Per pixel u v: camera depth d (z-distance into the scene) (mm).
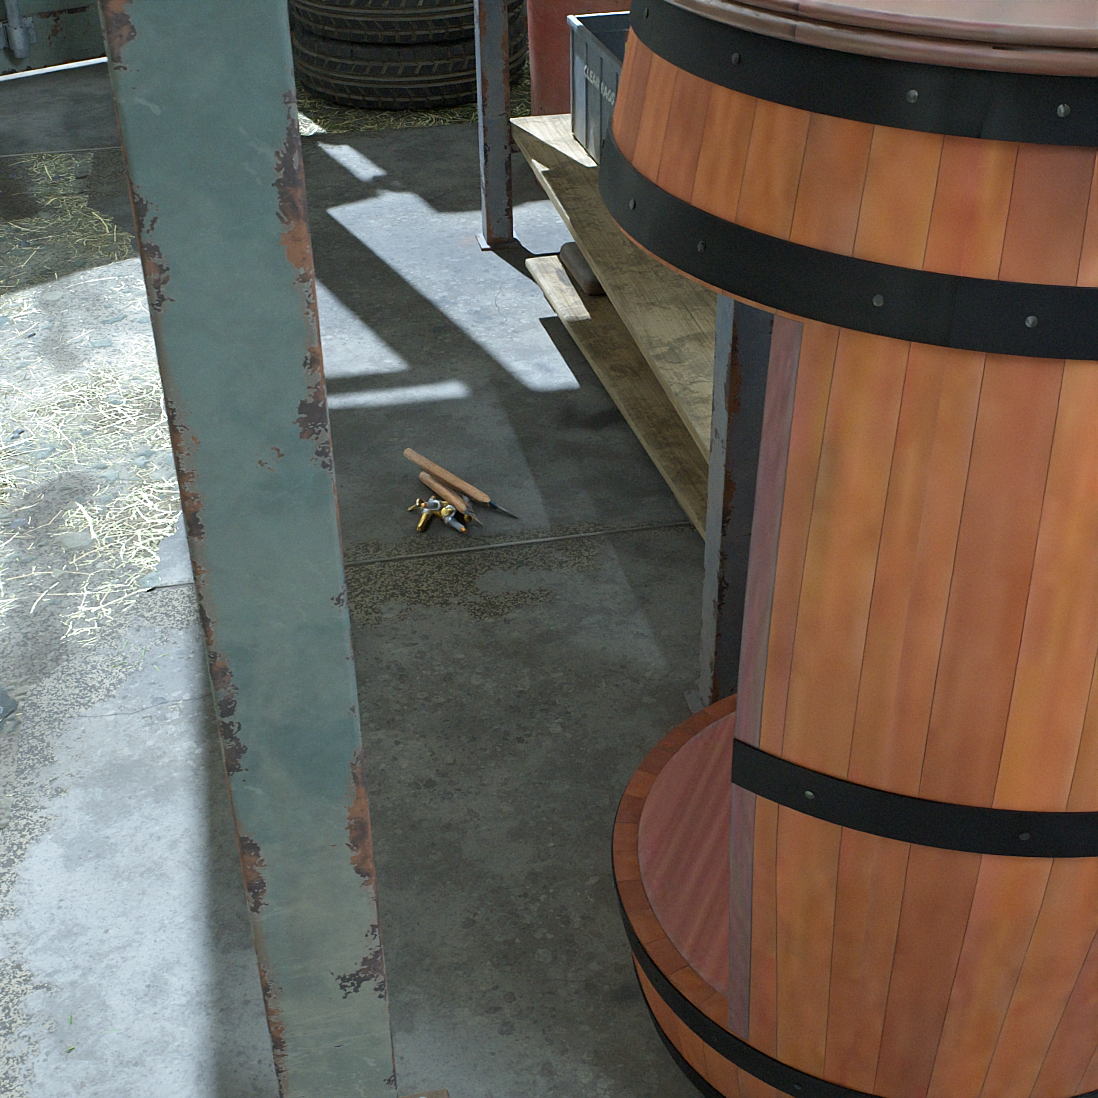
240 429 778
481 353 2452
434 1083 1281
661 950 1218
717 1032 1164
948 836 911
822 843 954
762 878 1007
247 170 710
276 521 811
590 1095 1269
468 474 2130
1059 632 832
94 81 3764
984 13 724
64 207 3042
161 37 672
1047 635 834
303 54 3583
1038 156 737
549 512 2042
